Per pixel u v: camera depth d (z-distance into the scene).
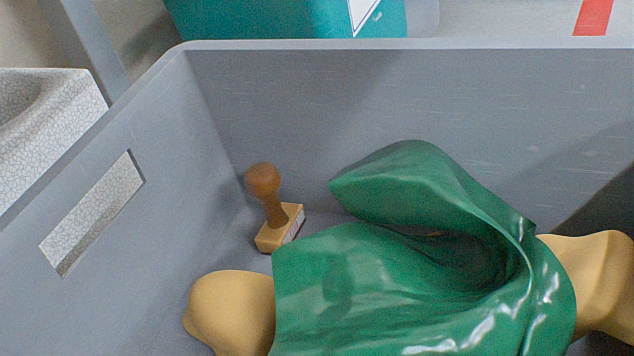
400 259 0.397
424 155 0.431
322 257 0.413
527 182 0.468
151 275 0.514
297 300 0.396
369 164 0.443
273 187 0.523
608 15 1.100
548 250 0.384
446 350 0.317
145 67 0.971
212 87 0.537
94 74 0.808
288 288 0.406
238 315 0.440
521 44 0.409
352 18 0.833
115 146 0.471
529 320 0.355
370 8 0.878
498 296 0.334
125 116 0.477
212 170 0.570
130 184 0.610
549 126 0.432
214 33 0.841
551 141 0.439
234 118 0.550
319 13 0.765
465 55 0.424
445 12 1.247
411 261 0.397
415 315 0.347
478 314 0.327
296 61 0.484
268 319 0.452
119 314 0.488
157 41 0.988
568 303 0.368
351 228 0.427
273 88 0.510
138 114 0.488
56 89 0.540
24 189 0.512
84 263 0.455
